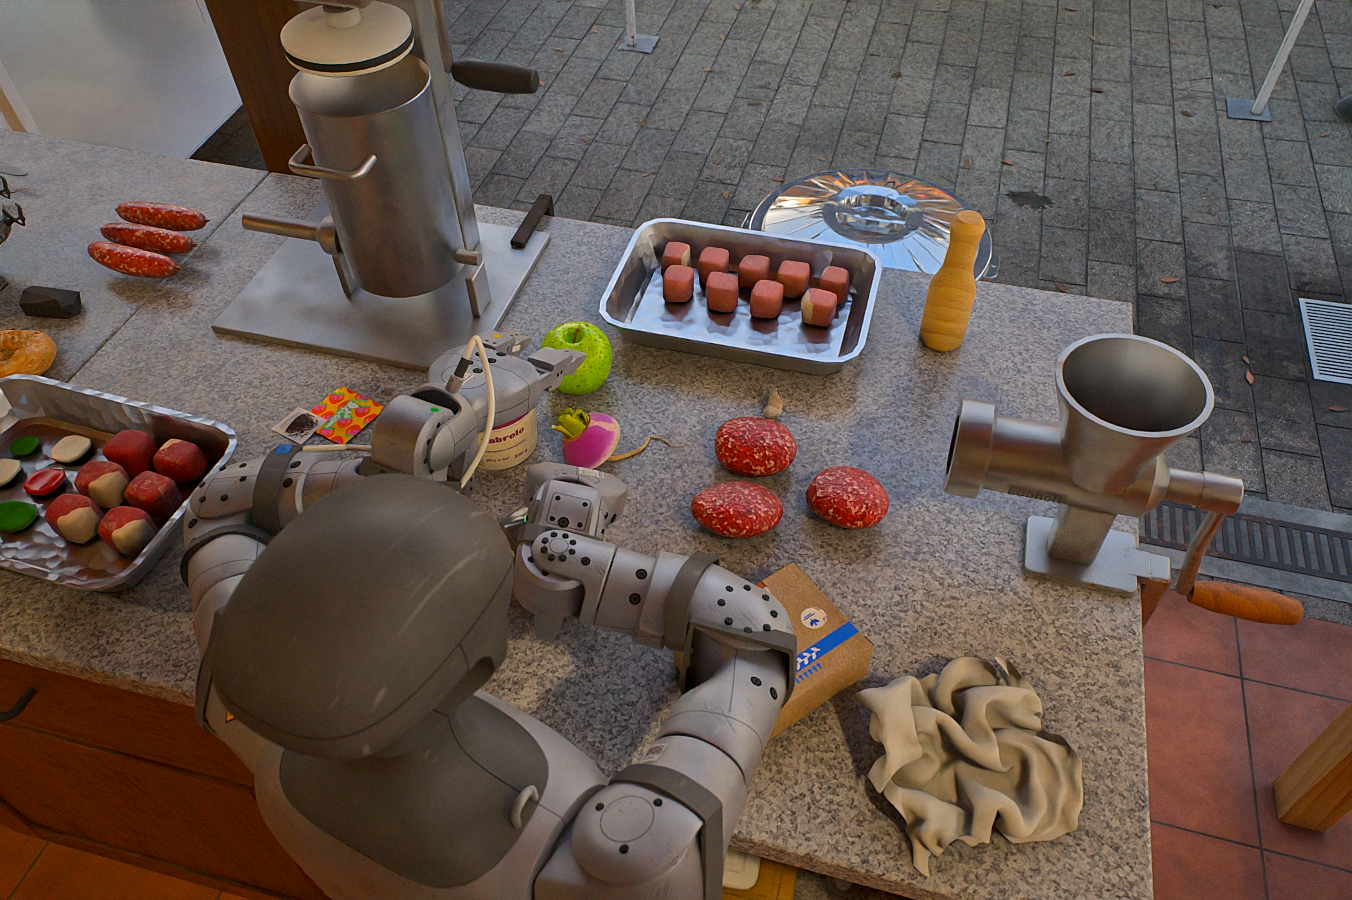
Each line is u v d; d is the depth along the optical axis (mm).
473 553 476
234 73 1403
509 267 1252
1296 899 1621
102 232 1275
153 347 1178
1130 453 785
